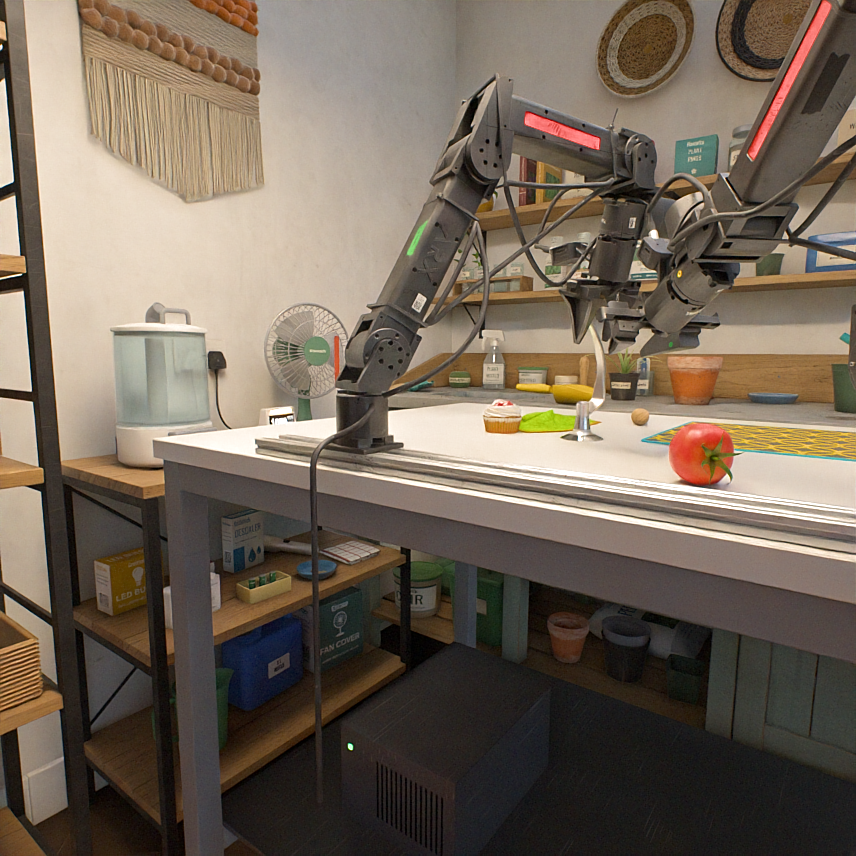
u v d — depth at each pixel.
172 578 0.932
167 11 1.357
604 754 1.178
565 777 1.113
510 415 0.972
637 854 0.943
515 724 1.009
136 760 1.261
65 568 0.951
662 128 1.843
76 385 1.289
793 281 1.517
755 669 1.300
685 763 1.154
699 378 1.515
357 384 0.644
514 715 1.029
